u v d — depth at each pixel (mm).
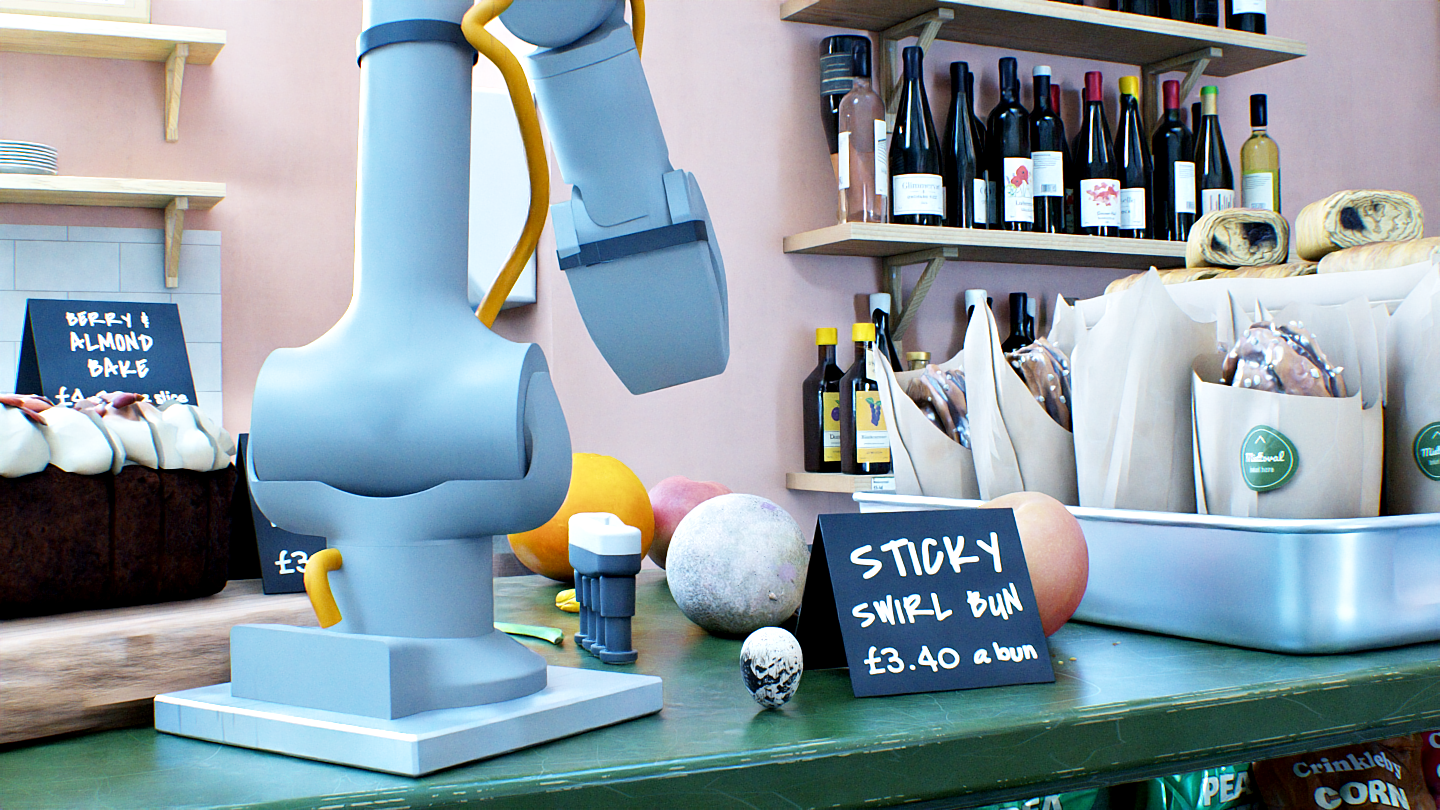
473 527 588
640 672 739
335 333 604
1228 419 802
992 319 989
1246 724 670
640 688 623
